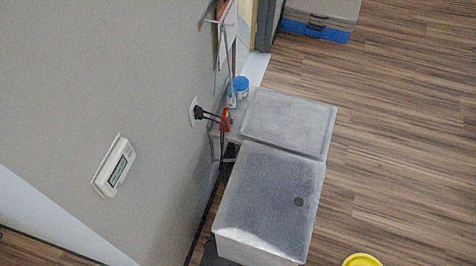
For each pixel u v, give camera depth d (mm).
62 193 623
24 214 1007
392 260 2062
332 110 1583
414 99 2645
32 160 524
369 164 2374
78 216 700
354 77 2755
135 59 736
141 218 1061
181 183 1395
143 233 1121
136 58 739
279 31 3017
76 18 526
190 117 1232
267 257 1250
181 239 1709
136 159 892
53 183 590
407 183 2304
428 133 2495
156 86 880
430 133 2495
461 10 3129
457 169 2353
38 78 487
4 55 423
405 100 2641
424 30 3011
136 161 896
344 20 2744
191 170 1493
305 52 2892
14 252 2098
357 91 2686
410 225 2165
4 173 525
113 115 715
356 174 2337
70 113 578
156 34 798
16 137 480
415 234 2137
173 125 1092
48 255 2087
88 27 559
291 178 1262
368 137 2480
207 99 1406
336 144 2453
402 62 2830
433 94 2668
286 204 1213
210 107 1494
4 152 467
